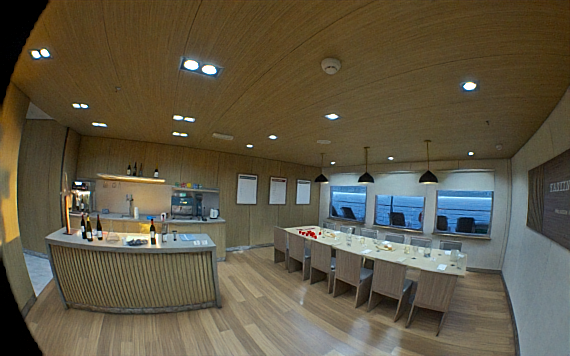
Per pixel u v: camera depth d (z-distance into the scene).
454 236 3.152
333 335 1.624
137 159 2.678
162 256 1.525
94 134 1.785
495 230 2.488
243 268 3.307
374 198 4.826
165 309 1.422
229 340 1.342
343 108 1.707
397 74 1.047
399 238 3.302
